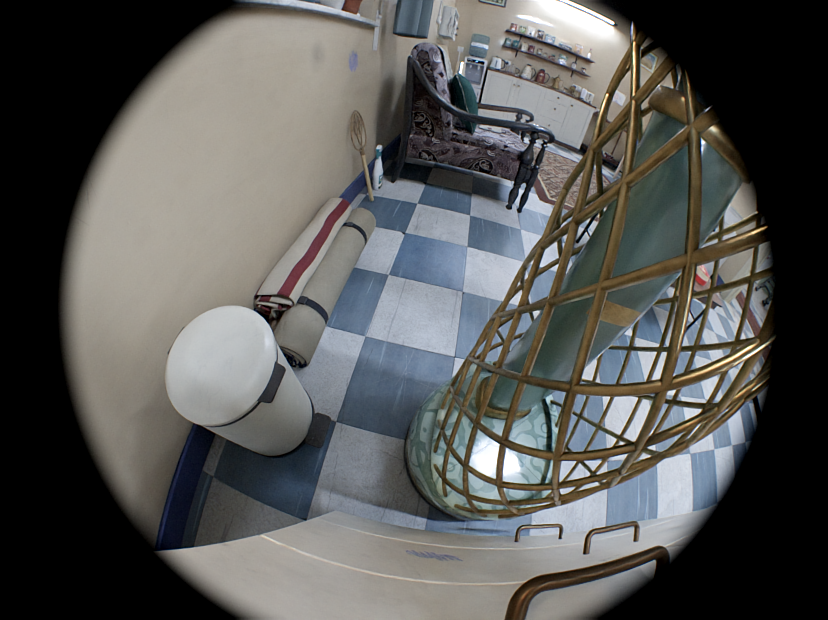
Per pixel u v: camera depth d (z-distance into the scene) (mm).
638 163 181
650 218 184
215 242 526
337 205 1017
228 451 583
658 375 926
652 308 1218
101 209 198
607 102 167
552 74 2772
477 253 1241
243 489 528
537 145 2965
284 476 581
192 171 380
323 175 993
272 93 505
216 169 448
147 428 350
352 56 782
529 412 571
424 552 255
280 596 66
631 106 120
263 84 455
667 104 116
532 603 93
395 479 627
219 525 439
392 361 849
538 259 284
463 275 1133
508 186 1813
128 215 261
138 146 225
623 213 142
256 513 496
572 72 2626
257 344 416
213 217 494
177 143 310
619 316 278
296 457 621
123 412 286
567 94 2669
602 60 2265
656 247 199
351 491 590
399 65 1342
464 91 1175
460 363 874
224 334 402
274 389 393
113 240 242
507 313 334
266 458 600
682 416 792
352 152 1200
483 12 2224
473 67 2845
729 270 1512
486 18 2300
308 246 878
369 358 844
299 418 572
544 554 252
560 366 386
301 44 487
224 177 483
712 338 1168
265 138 570
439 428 514
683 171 136
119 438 263
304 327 740
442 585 136
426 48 951
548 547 305
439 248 1225
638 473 211
